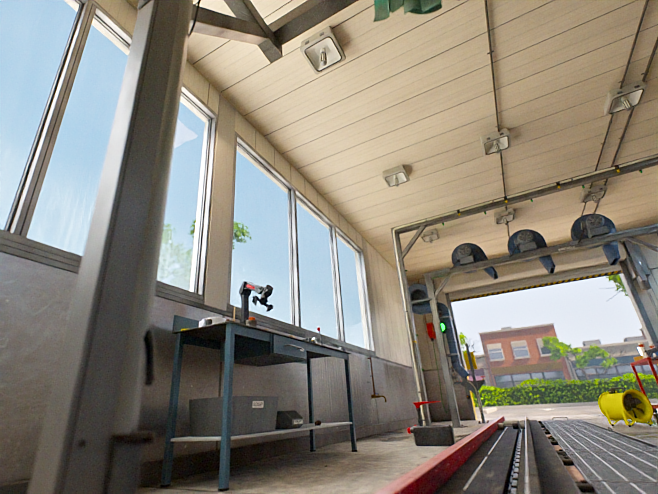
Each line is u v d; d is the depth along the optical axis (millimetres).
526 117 4520
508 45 3597
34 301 1903
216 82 3846
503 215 6648
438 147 4970
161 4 1732
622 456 2322
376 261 7906
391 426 6086
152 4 1682
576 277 8218
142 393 2312
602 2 3247
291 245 4721
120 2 2979
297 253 4685
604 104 4373
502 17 3333
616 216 7121
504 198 4743
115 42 3061
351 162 5187
